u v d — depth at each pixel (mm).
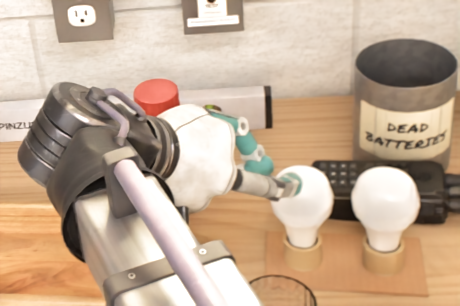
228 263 565
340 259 1001
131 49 1260
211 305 492
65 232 667
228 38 1229
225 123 818
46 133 726
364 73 1102
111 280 566
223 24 1167
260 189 831
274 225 1061
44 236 1089
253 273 1008
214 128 810
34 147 733
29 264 1056
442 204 1002
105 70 1285
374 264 972
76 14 1187
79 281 1022
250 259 1025
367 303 955
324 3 1181
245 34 1222
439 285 961
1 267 1059
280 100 1247
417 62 1096
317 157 1143
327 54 1222
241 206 1094
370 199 921
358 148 1099
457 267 976
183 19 1171
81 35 1206
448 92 1024
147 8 1220
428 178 1021
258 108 1185
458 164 1097
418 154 1056
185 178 801
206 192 813
